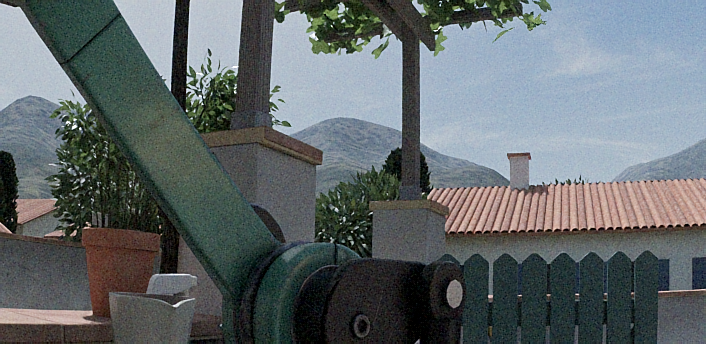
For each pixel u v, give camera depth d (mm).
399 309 256
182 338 836
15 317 856
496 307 2398
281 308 241
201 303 1426
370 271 247
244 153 1423
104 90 232
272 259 265
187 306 841
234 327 264
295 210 1559
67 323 885
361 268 244
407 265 261
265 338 242
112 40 236
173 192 249
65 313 1060
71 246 4573
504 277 2405
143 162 241
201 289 1431
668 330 3790
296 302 244
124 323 799
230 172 1435
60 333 863
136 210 1118
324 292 236
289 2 2827
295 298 245
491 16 2811
